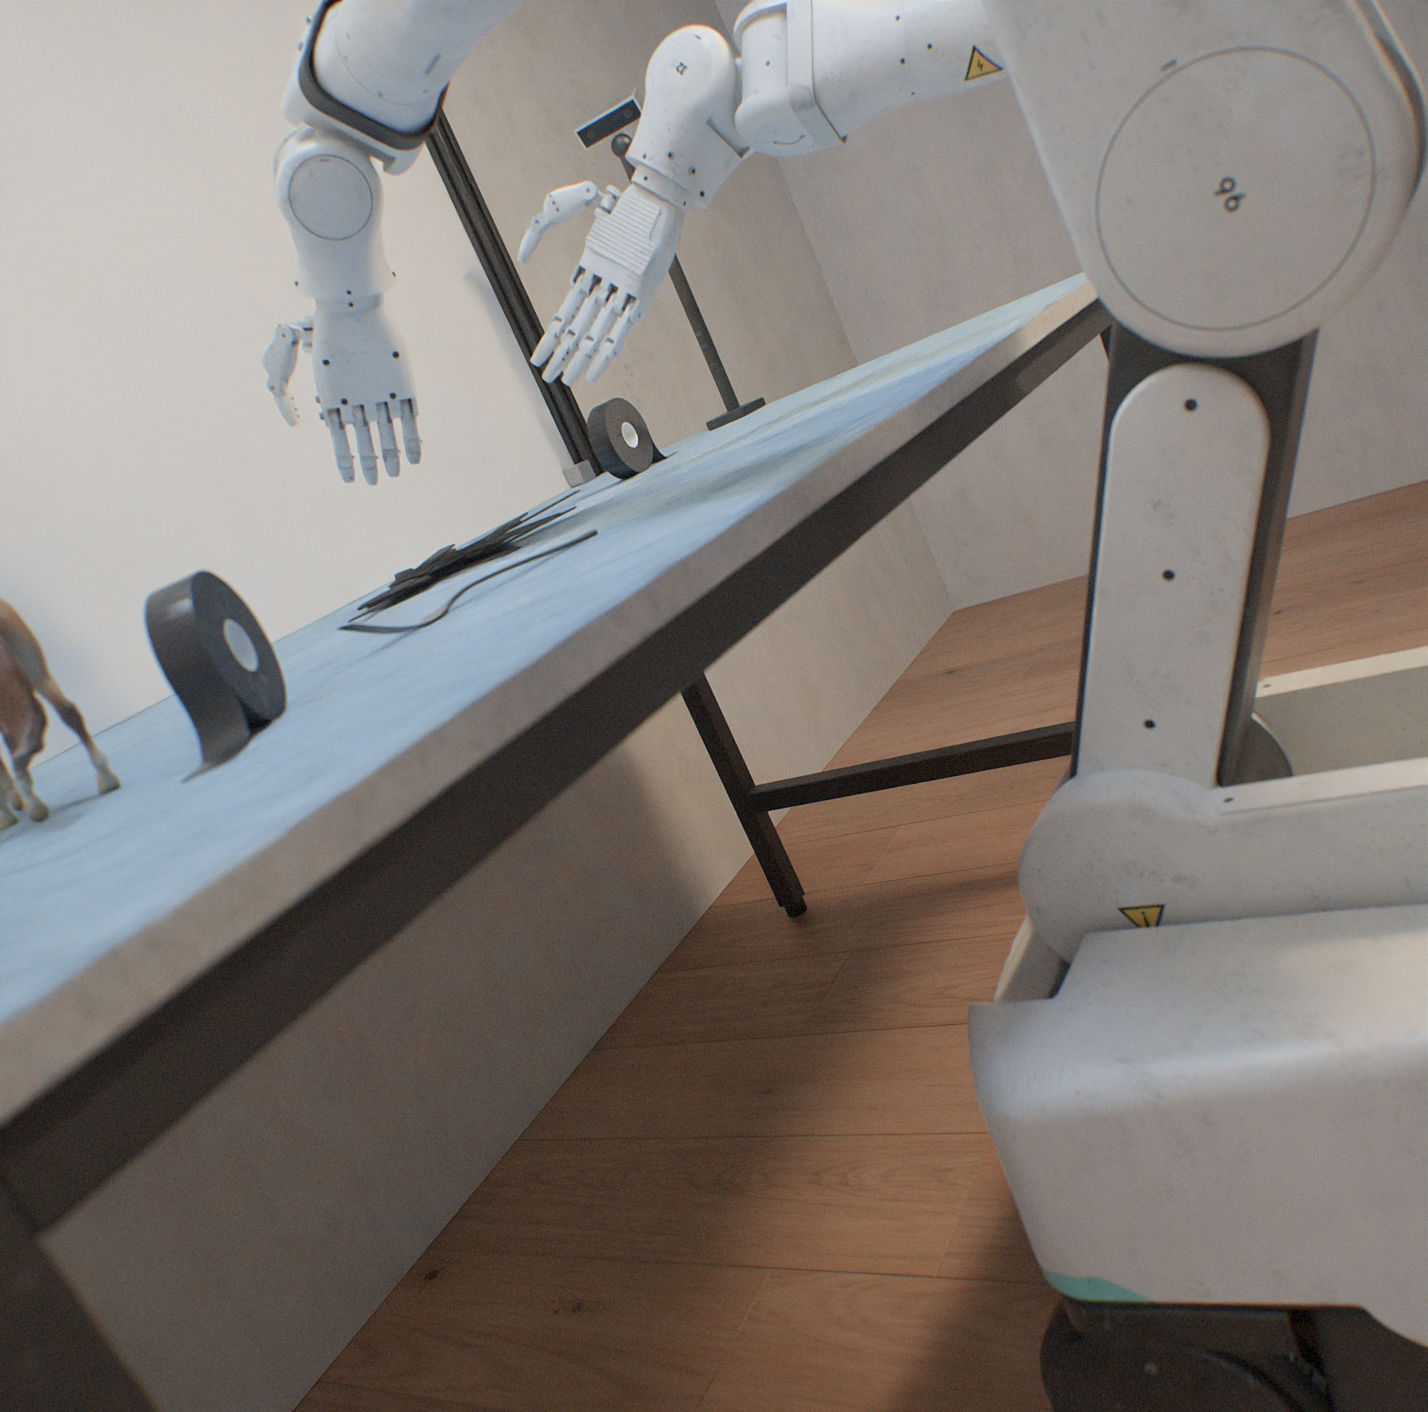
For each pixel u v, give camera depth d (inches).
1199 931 29.72
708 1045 65.41
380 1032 59.22
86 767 33.73
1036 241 106.44
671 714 83.09
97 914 14.57
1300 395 27.72
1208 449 26.87
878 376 46.09
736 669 90.61
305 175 35.60
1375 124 21.84
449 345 62.61
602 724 20.10
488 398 64.17
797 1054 60.95
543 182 83.53
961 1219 45.83
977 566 121.92
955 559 122.63
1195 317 24.61
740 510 25.02
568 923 71.09
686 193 40.87
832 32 37.31
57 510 44.73
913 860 75.69
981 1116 50.77
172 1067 13.37
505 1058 65.21
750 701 91.26
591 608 20.95
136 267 49.22
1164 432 27.15
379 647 30.28
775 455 33.39
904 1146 51.06
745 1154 55.15
